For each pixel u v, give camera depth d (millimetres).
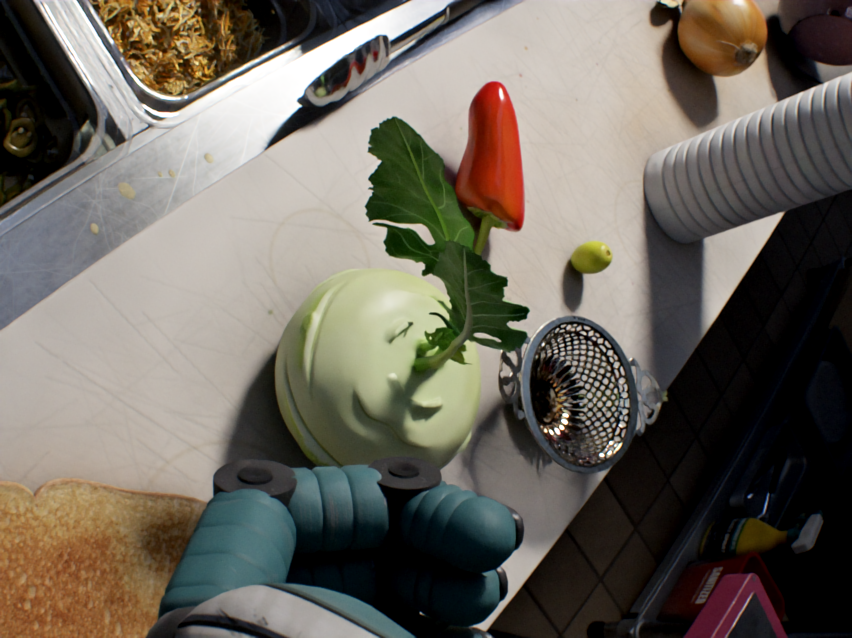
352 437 361
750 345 2308
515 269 507
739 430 2203
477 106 469
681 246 612
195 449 370
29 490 310
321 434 362
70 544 316
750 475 1910
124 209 387
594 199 564
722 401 2175
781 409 2093
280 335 407
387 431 364
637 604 1699
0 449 317
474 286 308
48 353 338
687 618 1616
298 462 399
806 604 1864
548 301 518
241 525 139
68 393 340
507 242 508
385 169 319
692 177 567
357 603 111
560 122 560
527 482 479
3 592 294
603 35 613
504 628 1613
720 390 2180
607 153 583
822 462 2097
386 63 465
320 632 102
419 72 495
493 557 153
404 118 481
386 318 372
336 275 399
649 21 656
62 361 341
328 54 477
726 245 650
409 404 368
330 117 451
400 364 370
